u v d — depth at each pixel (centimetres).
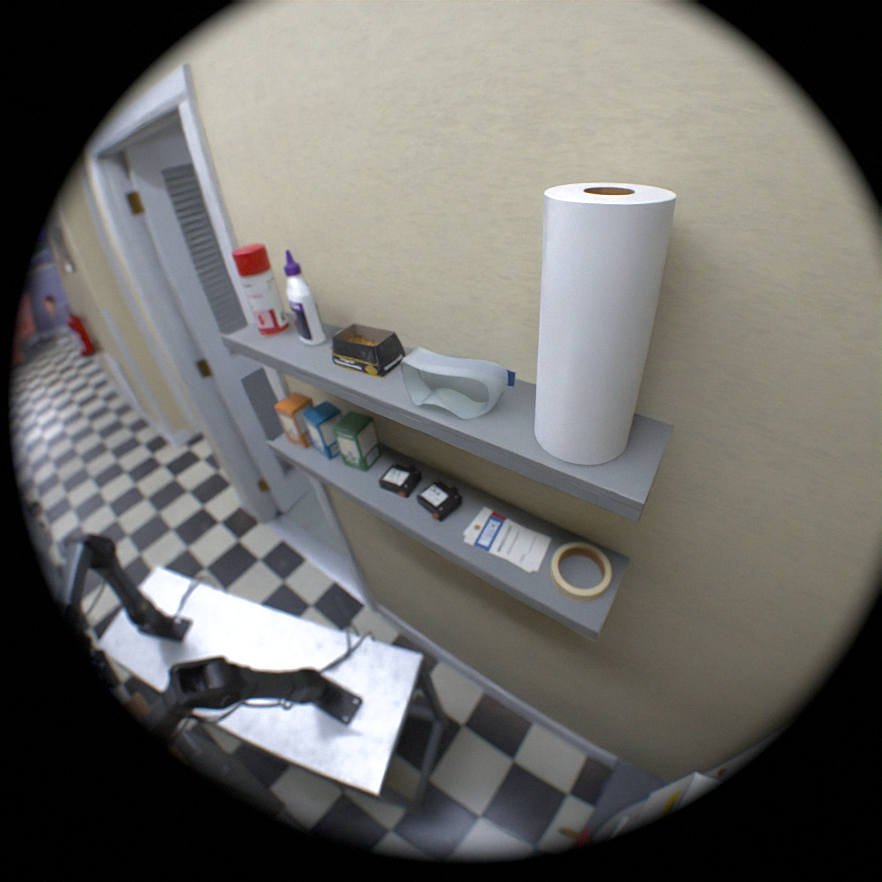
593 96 36.4
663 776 114.2
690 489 53.8
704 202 36.0
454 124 46.0
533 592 64.2
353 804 124.9
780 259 34.6
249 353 76.2
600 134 38.0
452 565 111.2
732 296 38.9
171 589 123.1
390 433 92.6
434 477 86.5
